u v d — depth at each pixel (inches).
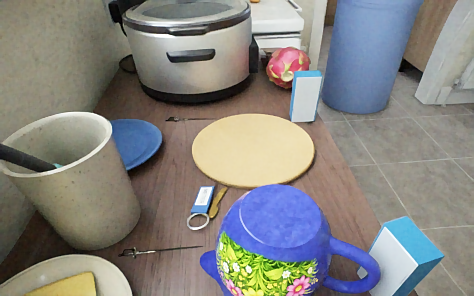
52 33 18.97
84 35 23.69
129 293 10.75
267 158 17.06
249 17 21.88
